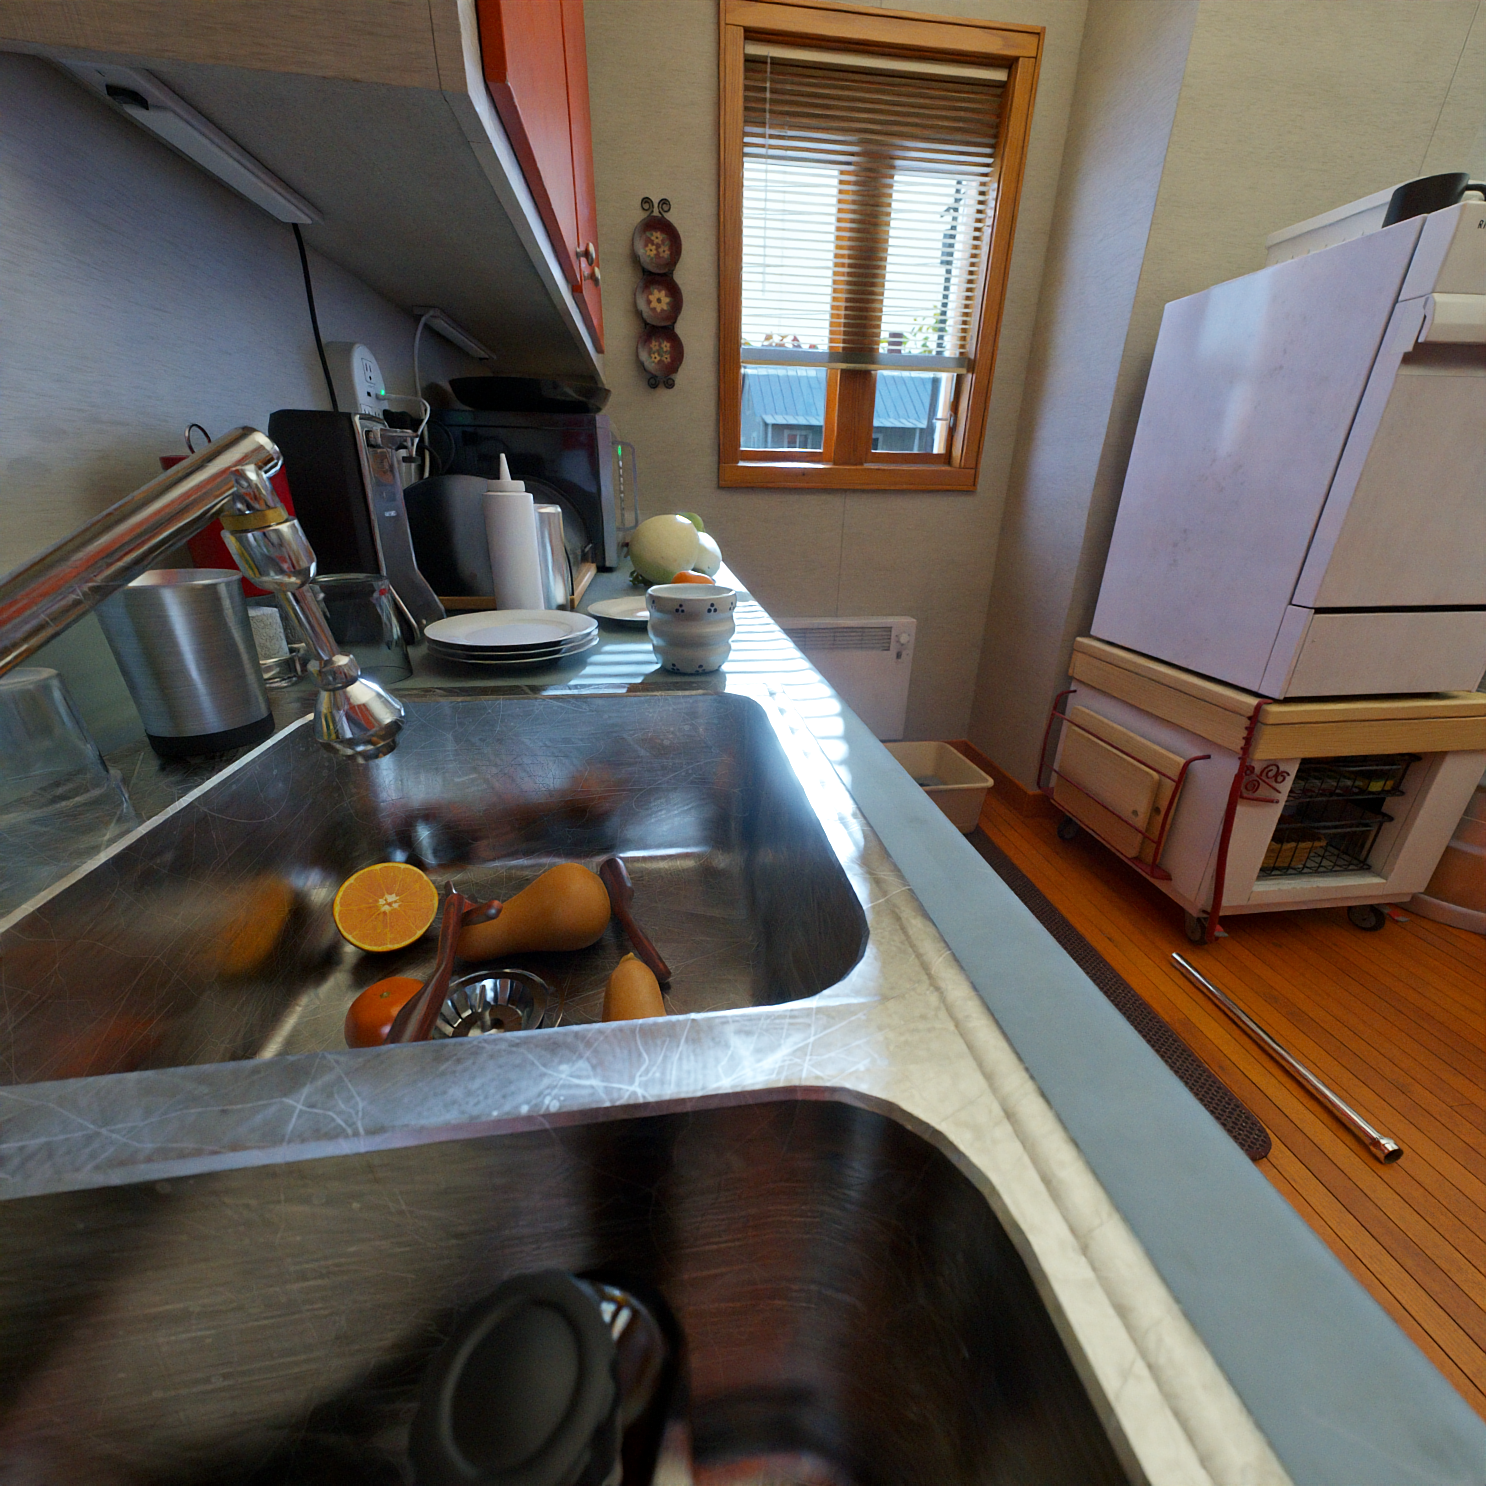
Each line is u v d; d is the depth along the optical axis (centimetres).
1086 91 170.4
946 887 30.3
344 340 92.1
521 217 66.1
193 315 61.7
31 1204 17.2
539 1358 10.4
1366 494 111.2
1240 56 140.8
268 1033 41.4
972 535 217.4
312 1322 19.9
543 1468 9.4
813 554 212.2
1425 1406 13.6
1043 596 195.1
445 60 44.4
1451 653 126.7
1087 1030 22.4
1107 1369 13.8
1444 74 147.7
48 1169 17.4
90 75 47.1
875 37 164.3
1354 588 117.9
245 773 42.0
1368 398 108.4
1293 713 125.3
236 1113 18.9
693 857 61.5
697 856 61.6
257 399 71.0
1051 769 185.2
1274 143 147.8
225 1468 21.4
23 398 44.8
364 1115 18.8
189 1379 19.9
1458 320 100.2
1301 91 144.9
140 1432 20.3
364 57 43.8
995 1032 21.8
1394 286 104.5
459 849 58.6
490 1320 11.0
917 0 164.1
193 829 37.2
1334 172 151.8
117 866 32.1
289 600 30.0
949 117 176.9
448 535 85.3
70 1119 18.7
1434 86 148.3
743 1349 23.4
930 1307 19.7
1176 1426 13.0
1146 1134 19.0
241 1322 19.5
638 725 57.2
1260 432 127.2
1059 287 183.2
